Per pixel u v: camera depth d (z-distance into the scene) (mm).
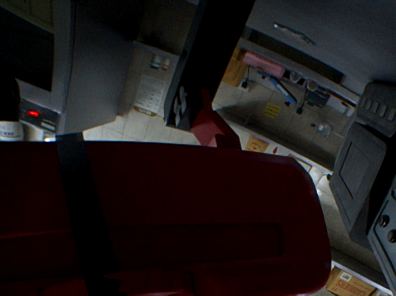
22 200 85
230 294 105
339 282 2445
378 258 262
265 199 134
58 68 1298
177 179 114
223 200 123
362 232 302
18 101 109
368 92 318
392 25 121
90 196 90
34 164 88
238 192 127
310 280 125
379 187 270
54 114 1496
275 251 134
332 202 2336
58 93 1381
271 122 2035
